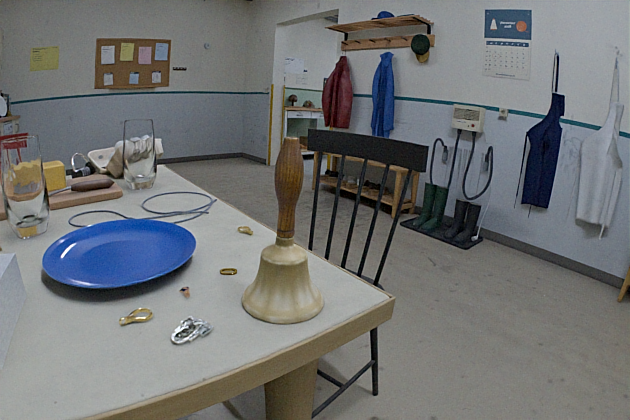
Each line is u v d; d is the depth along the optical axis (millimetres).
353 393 1108
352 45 3456
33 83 3318
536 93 2128
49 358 208
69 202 552
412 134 3112
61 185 609
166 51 4390
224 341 270
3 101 2715
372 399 1079
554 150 2094
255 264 410
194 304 317
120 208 570
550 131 2023
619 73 1573
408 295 1782
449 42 2618
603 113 1741
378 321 346
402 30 2964
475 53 2455
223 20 4787
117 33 3860
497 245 2527
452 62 2642
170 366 232
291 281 307
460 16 2472
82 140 3999
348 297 351
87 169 776
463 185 2691
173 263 369
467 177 2736
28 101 3342
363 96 3502
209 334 276
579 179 1974
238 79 5274
